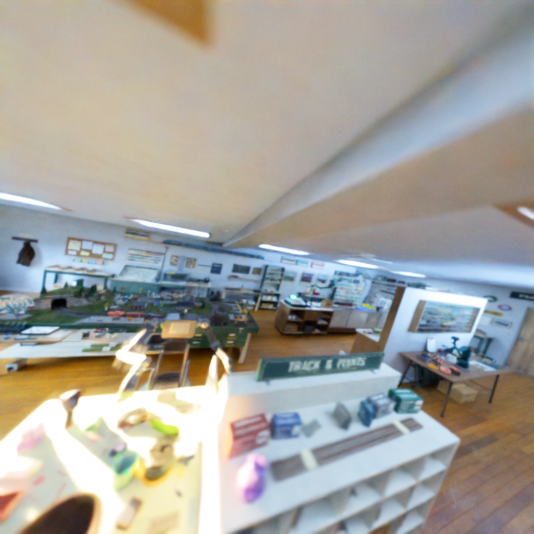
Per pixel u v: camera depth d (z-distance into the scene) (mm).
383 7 200
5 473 626
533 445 1878
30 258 3773
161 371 2095
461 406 2331
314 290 6464
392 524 802
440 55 233
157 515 598
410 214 482
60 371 1859
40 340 1462
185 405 1026
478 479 1442
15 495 587
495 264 1626
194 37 249
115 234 4234
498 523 1180
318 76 282
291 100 330
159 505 621
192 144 517
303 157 495
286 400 820
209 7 217
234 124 413
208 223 1896
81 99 411
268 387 796
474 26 203
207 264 5061
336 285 6424
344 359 974
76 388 1688
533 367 3643
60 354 1869
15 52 322
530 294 3816
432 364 2203
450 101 228
